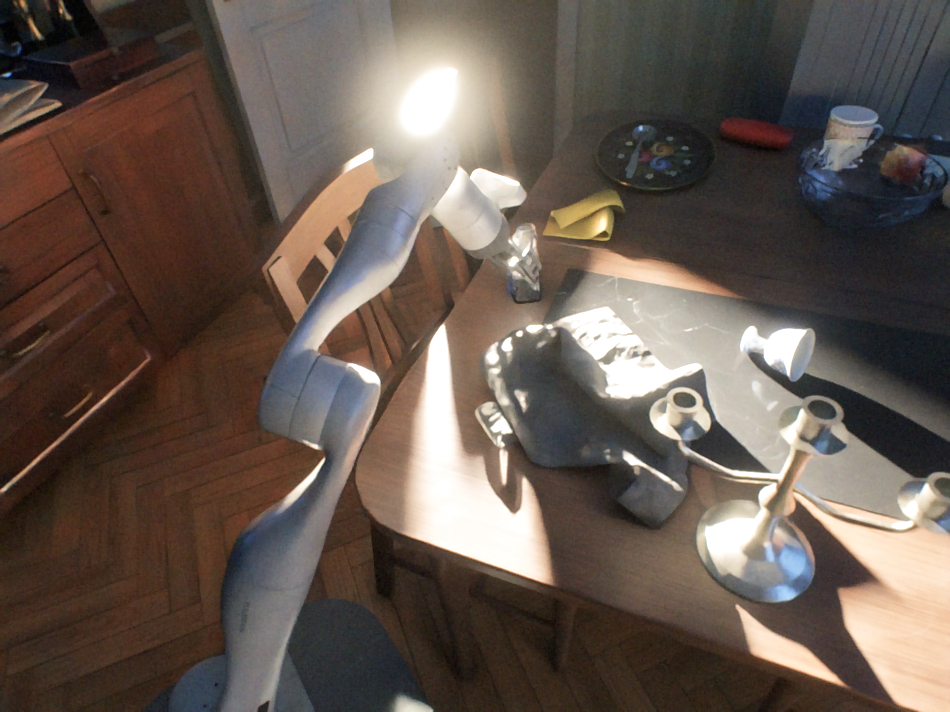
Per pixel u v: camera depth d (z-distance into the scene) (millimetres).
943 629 610
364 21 2647
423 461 797
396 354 1153
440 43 4503
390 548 1309
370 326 1071
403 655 1347
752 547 655
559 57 2571
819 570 661
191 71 1782
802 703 1236
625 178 1313
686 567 672
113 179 1630
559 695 1271
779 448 780
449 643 1360
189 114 1810
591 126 1522
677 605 642
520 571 679
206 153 1903
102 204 1613
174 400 1960
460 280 1375
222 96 2425
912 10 1426
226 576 656
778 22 1779
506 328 980
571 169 1362
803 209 1190
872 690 574
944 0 1401
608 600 650
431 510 742
